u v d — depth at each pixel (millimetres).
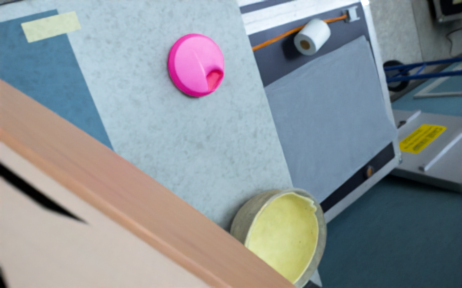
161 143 371
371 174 965
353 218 1041
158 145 369
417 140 1266
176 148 381
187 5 381
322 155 842
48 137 57
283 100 763
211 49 378
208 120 402
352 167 875
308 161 816
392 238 894
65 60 314
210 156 405
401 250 839
